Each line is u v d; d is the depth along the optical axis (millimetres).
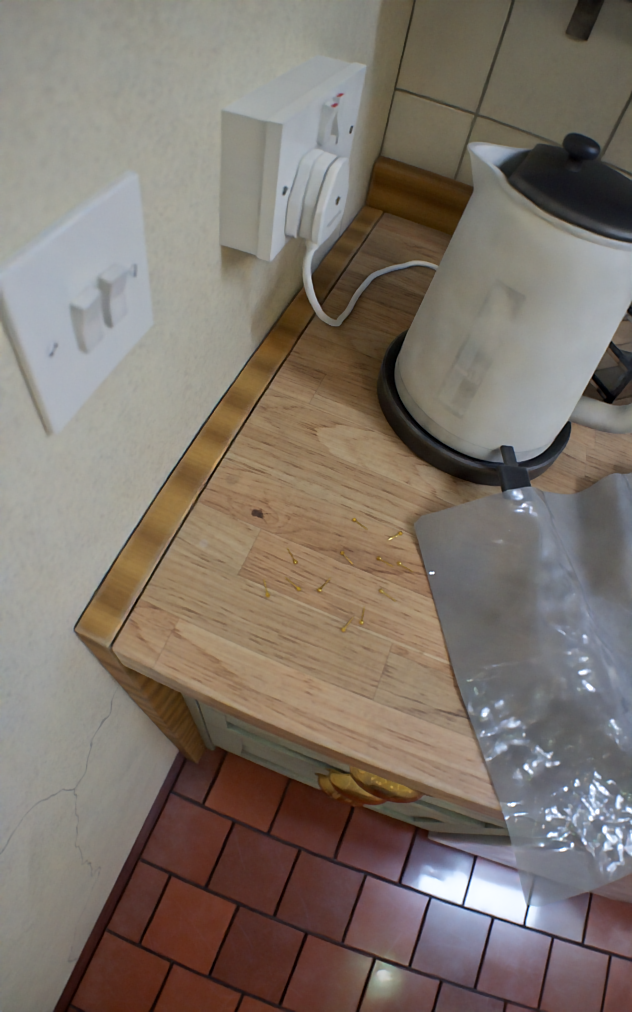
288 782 1113
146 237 239
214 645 338
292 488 407
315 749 338
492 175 298
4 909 372
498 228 301
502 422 386
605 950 975
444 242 628
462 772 314
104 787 546
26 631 275
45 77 142
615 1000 922
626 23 415
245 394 449
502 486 385
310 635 350
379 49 437
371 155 583
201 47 206
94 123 171
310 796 1095
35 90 141
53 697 339
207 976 891
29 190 159
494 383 364
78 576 316
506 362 348
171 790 1070
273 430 433
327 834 1057
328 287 543
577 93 481
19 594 256
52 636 308
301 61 303
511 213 290
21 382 199
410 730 325
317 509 400
